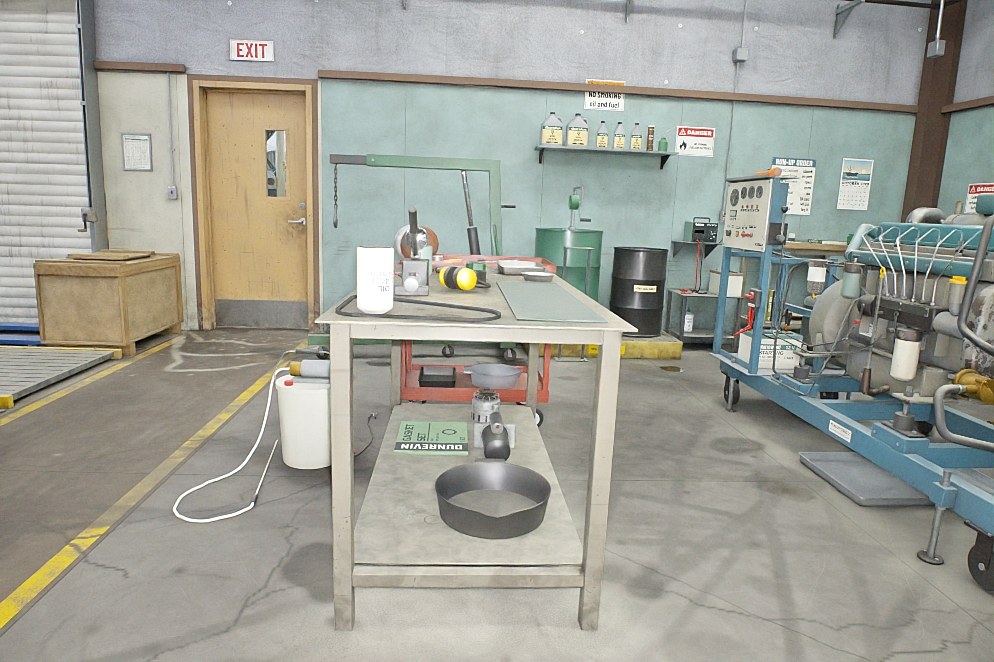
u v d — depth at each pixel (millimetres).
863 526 2406
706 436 3362
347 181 5415
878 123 5595
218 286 5635
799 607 1880
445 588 1917
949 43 5394
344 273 5565
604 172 5534
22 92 5064
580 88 5336
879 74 5518
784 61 5443
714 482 2773
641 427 3468
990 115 5029
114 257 4615
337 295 5599
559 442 3192
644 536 2279
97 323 4476
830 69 5481
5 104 5073
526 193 5528
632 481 2753
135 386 3833
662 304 5319
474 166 4894
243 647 1617
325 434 2738
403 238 2719
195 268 5476
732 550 2201
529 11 5242
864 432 2605
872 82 5528
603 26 5310
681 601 1894
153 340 5101
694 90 5395
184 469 2681
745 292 5824
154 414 3349
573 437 3272
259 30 5143
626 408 3802
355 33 5192
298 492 2517
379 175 5422
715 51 5396
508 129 5413
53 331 4467
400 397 3123
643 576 2022
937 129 5535
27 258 5269
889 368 2776
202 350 4830
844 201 5708
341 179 5408
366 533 1877
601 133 5308
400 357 3082
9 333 5135
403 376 3218
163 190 5334
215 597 1819
